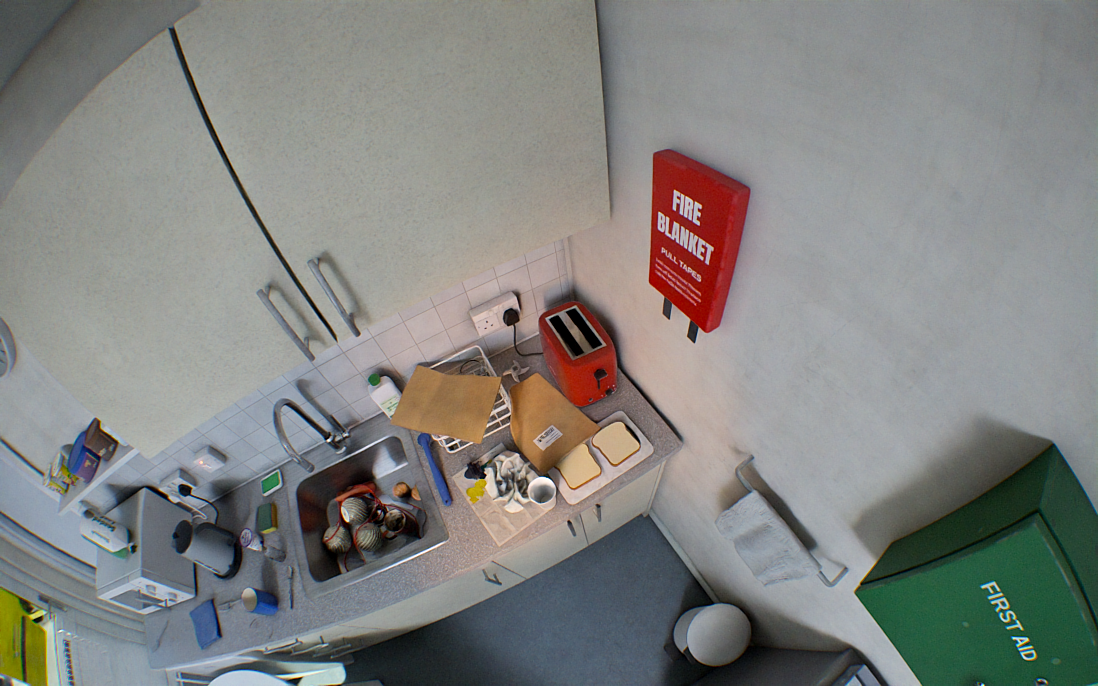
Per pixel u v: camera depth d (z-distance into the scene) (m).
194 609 0.697
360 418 1.176
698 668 1.214
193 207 0.351
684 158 0.527
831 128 0.304
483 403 1.036
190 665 0.603
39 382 0.360
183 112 0.263
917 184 0.243
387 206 0.533
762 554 0.745
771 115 0.366
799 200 0.399
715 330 0.700
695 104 0.463
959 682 0.168
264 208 0.423
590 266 1.094
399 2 0.332
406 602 0.988
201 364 0.492
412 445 1.107
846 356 0.432
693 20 0.367
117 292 0.321
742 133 0.422
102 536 0.491
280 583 0.820
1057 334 0.136
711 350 0.741
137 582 0.540
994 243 0.185
